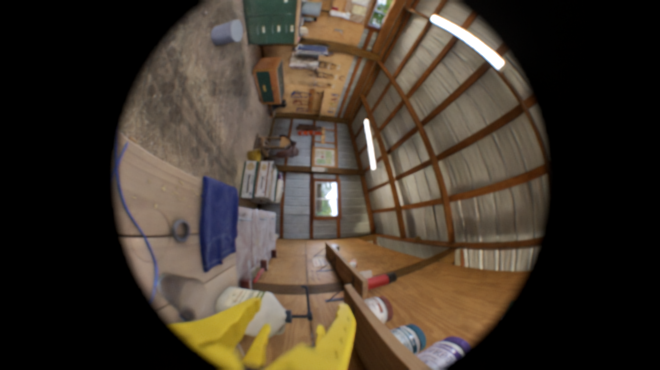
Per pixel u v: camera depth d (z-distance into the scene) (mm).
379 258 1335
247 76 1610
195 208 236
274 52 1815
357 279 606
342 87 2856
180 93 530
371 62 2118
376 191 3235
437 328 216
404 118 1993
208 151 1119
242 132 1924
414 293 535
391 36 1490
